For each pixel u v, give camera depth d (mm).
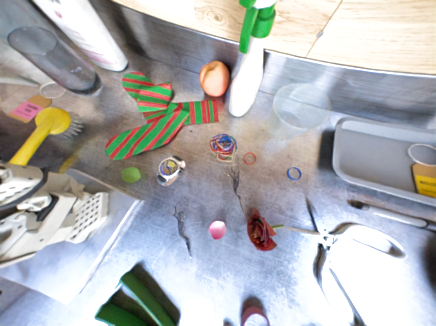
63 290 234
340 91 314
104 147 325
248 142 332
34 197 202
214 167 312
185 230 272
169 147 327
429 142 327
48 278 239
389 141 331
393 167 313
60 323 237
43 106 354
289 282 249
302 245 266
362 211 286
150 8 293
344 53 251
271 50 286
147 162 315
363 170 310
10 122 341
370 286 251
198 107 359
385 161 317
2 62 391
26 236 197
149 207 285
